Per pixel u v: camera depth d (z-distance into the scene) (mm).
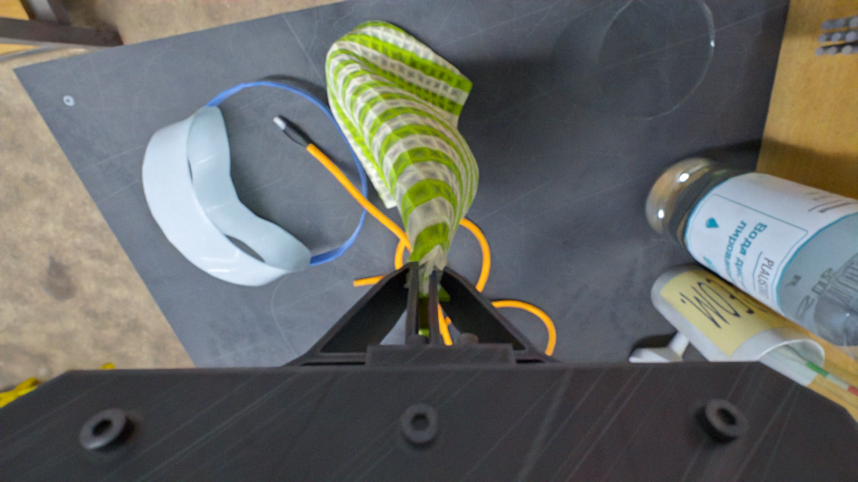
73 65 311
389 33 297
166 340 1382
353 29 298
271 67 321
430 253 117
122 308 1311
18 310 1286
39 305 1284
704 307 377
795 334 318
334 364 90
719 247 299
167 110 330
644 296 455
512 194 387
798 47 327
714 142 378
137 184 356
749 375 53
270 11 968
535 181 382
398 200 151
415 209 135
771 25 335
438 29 318
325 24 311
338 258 404
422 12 312
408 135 173
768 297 266
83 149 339
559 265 427
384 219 360
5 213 1142
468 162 244
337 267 409
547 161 374
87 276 1250
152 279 399
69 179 1113
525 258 420
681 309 400
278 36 312
